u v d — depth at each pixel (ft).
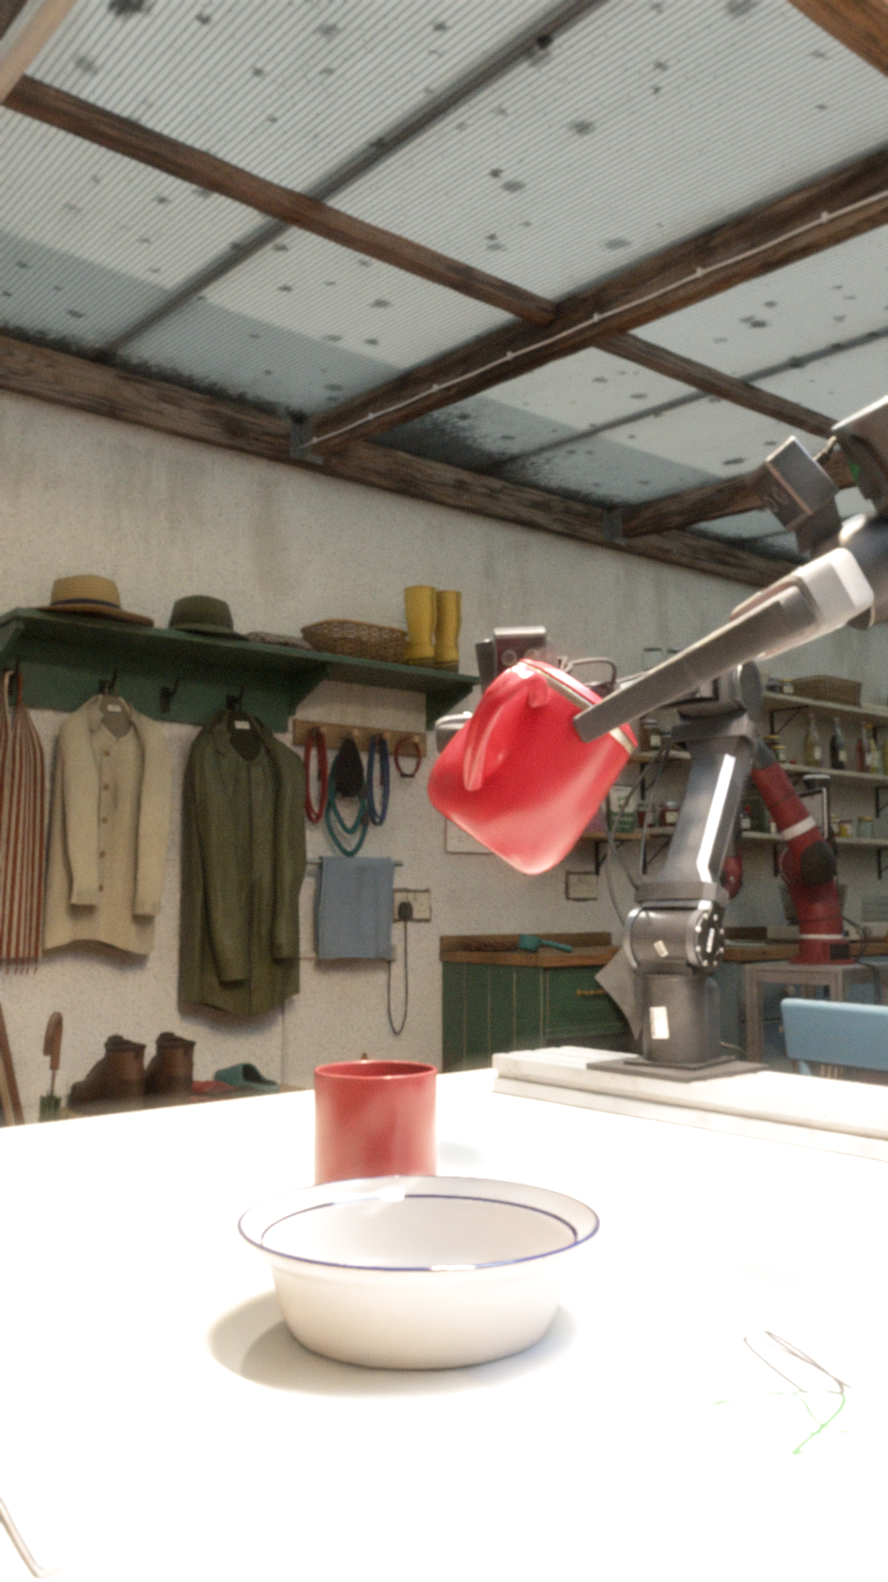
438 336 10.331
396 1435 1.557
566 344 9.464
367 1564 1.258
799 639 2.252
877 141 7.314
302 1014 12.243
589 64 6.695
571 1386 1.710
